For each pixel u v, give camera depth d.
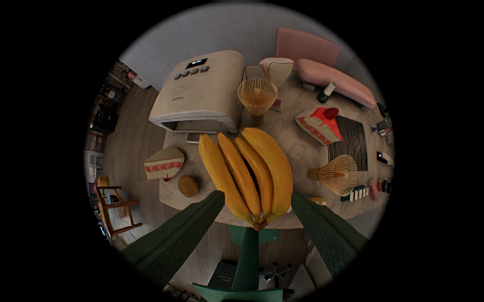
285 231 0.823
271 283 0.676
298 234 0.789
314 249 0.473
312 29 0.197
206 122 0.251
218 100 0.147
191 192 0.204
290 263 0.713
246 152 0.178
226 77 0.154
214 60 0.163
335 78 0.147
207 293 0.139
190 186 0.204
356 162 0.177
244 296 0.124
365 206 0.142
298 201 0.069
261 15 0.210
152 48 0.328
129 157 1.385
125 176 1.359
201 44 0.443
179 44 0.395
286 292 0.301
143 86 1.510
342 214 0.164
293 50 0.314
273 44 0.427
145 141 1.313
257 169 0.187
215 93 0.146
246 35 0.383
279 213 0.142
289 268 0.644
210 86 0.149
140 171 1.251
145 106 1.504
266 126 0.233
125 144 1.500
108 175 1.689
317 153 0.204
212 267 0.852
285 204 0.146
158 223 1.066
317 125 0.169
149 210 1.123
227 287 0.427
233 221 0.214
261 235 0.846
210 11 0.176
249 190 0.185
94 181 1.376
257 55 0.554
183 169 0.253
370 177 0.152
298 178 0.205
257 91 0.132
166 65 0.569
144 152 1.281
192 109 0.146
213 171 0.163
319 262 0.462
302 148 0.213
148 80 0.677
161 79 0.729
